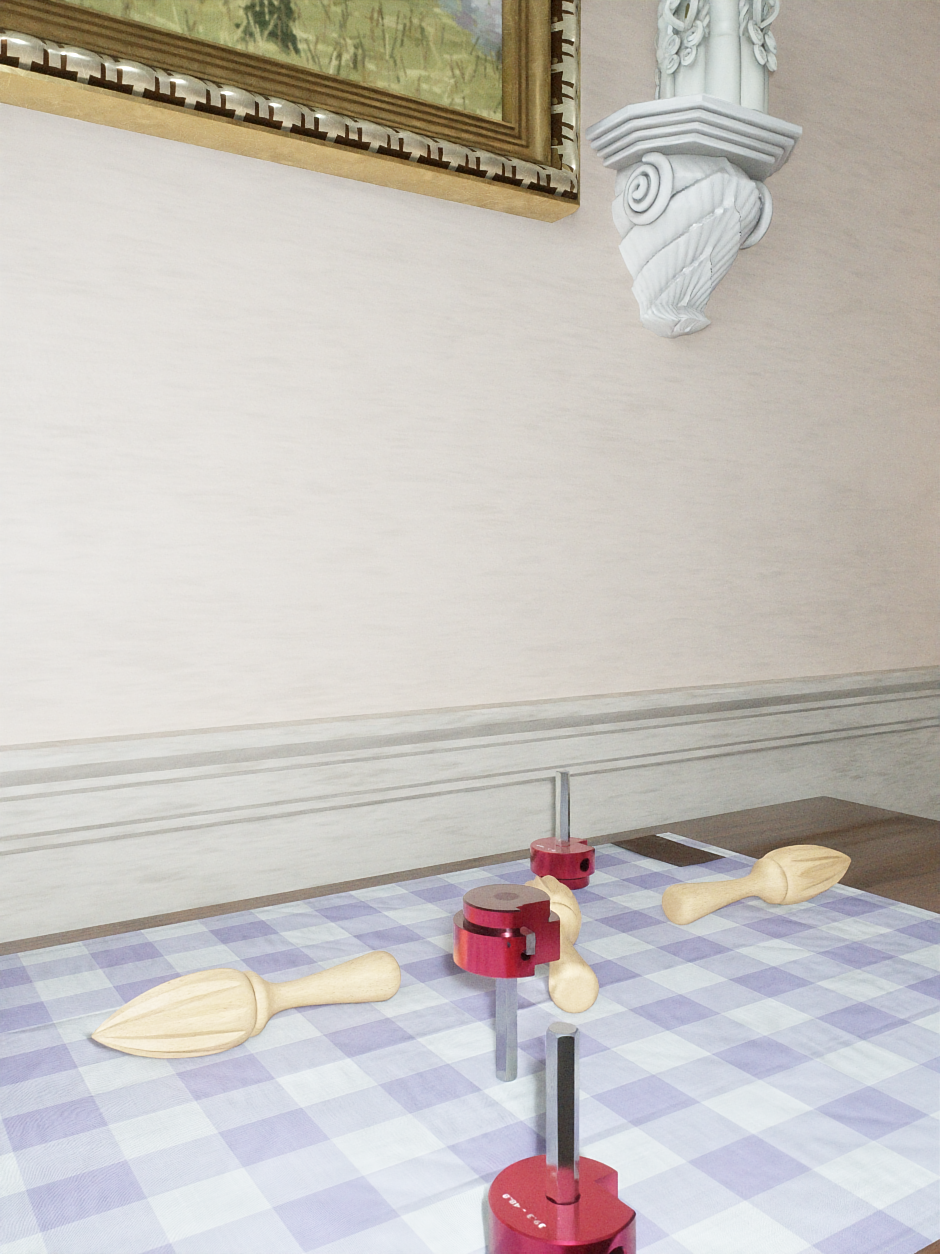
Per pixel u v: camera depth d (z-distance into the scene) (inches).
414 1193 15.00
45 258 26.18
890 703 44.27
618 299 36.11
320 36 29.24
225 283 28.67
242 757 28.52
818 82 41.05
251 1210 14.62
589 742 35.55
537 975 23.08
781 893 27.12
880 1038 19.89
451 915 27.14
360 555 31.23
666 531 37.76
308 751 29.61
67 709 26.92
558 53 32.30
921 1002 21.54
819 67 41.04
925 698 45.57
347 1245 13.84
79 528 26.89
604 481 36.12
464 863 32.10
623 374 36.37
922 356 45.32
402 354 31.70
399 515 31.88
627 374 36.47
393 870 32.29
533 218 34.01
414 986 22.50
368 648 31.50
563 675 35.53
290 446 29.89
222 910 27.74
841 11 41.59
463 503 33.09
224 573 29.00
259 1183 15.26
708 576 38.99
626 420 36.54
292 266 29.69
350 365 30.79
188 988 18.89
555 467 34.97
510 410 33.90
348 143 28.73
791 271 40.69
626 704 35.54
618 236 35.99
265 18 28.37
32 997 22.01
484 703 33.84
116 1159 15.91
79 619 26.99
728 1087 18.03
